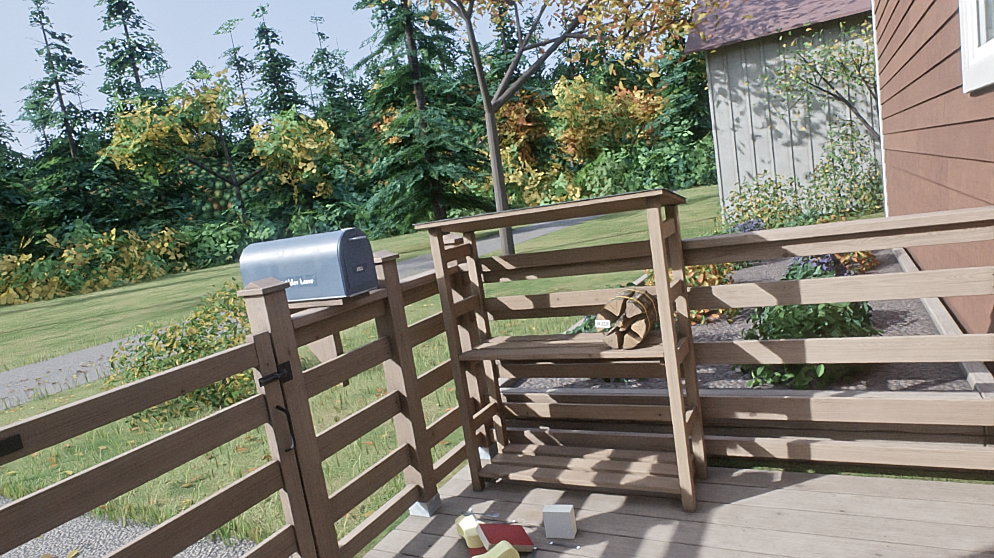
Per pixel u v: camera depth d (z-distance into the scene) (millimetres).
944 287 2046
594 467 2530
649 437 2618
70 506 1389
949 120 2940
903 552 1860
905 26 4231
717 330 3722
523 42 13336
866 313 3345
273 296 1916
